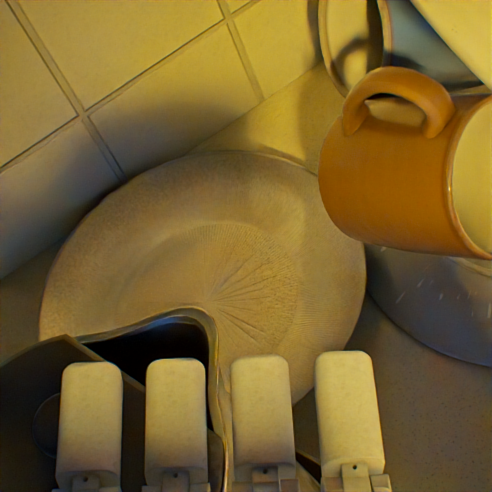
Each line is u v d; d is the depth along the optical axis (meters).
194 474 0.237
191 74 0.686
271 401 0.243
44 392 0.396
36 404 0.393
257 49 0.703
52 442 0.361
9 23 0.585
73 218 0.716
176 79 0.682
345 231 0.557
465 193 0.565
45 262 0.716
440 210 0.484
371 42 0.623
